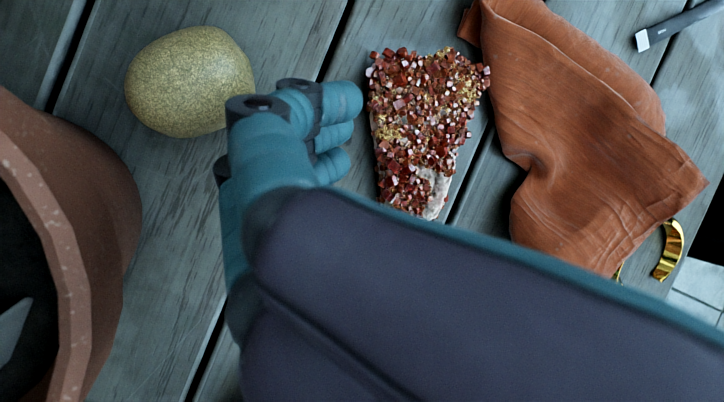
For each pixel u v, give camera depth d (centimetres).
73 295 8.1
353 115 11.2
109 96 17.2
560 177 22.8
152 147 18.0
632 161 20.7
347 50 19.8
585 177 22.6
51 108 17.3
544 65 20.0
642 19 24.8
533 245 21.7
